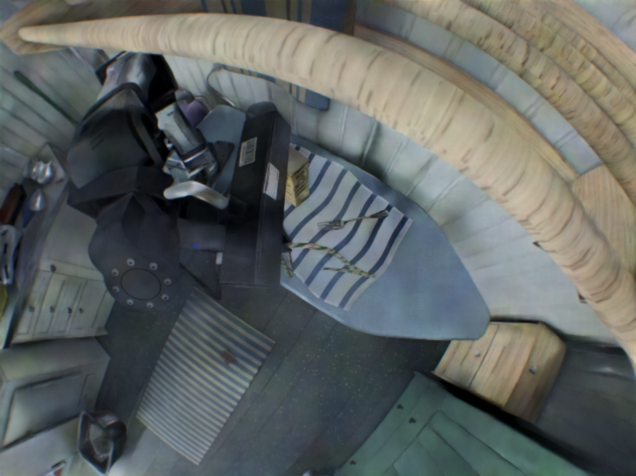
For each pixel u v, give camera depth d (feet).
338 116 1.865
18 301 1.656
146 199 0.458
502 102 0.824
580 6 0.257
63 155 2.641
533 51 0.167
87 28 0.181
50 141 2.303
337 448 4.025
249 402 4.239
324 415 4.219
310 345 4.542
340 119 1.888
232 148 2.142
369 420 4.192
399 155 1.880
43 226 1.877
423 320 1.878
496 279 2.487
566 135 0.688
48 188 2.006
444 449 2.038
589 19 0.252
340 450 4.012
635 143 0.217
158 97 0.903
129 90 0.414
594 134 0.173
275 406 4.241
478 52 0.710
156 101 0.870
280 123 0.530
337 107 1.765
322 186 2.100
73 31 0.193
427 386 3.527
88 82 2.385
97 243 0.340
